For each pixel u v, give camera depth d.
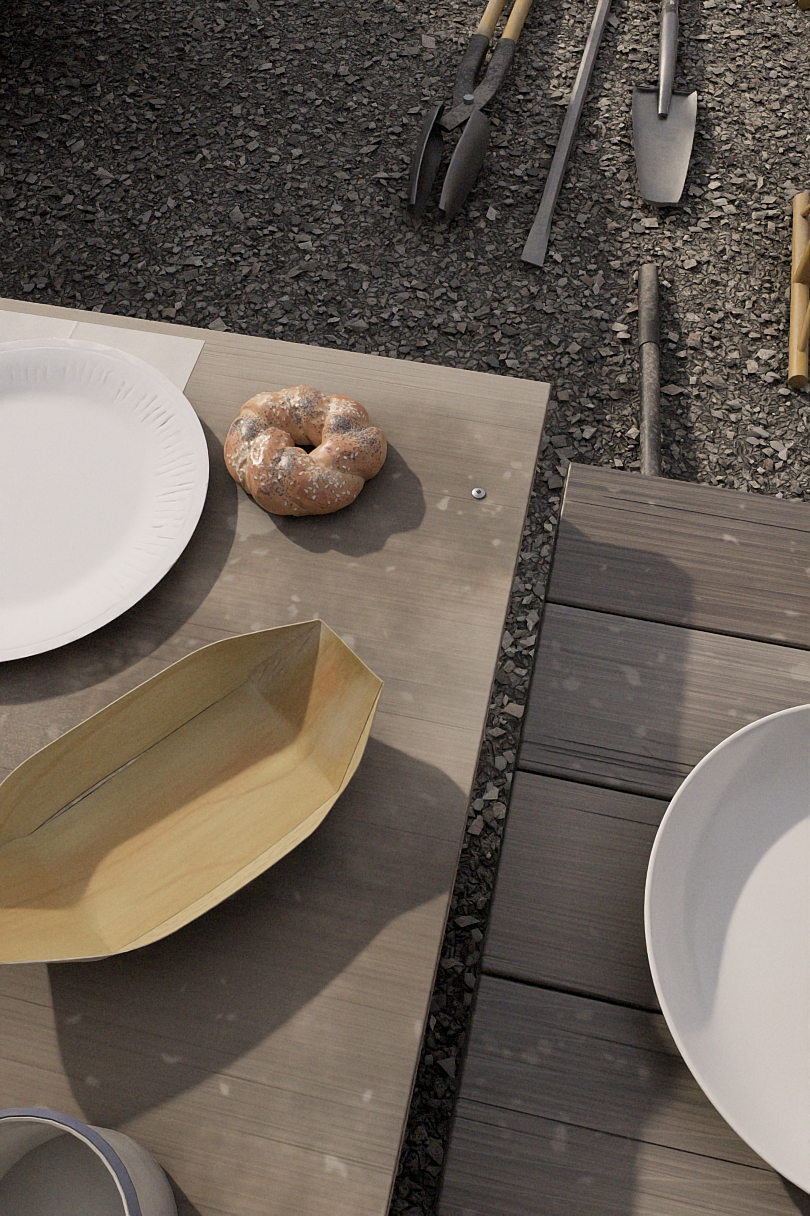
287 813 0.470
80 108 2.129
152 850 0.461
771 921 0.509
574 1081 0.481
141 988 0.432
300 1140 0.401
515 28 2.157
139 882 0.454
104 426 0.590
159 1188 0.369
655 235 1.905
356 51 2.231
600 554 0.636
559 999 0.501
